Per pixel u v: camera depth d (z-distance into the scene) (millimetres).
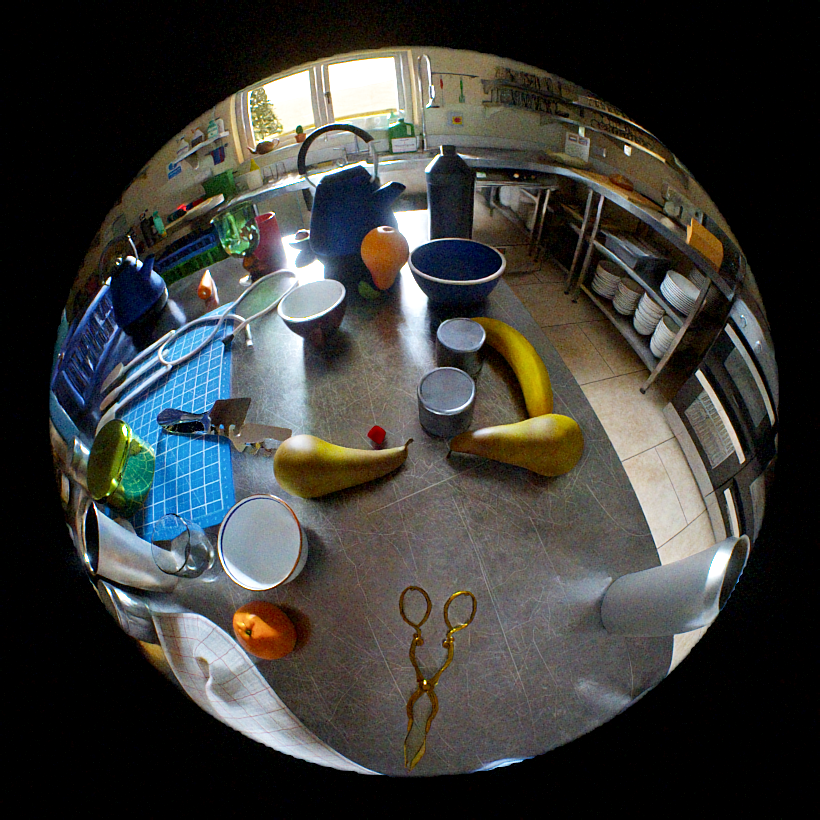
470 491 289
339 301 375
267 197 1214
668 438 1237
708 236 651
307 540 246
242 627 174
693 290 986
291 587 241
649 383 1330
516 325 419
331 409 353
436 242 452
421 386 302
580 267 1830
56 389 279
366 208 434
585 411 331
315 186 449
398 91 1247
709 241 654
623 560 230
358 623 223
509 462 271
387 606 232
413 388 363
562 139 1551
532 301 1867
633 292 1333
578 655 184
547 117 1305
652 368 1284
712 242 644
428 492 291
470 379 303
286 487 254
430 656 203
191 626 202
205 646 179
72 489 281
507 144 1630
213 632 200
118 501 241
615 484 277
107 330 522
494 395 351
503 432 269
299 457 253
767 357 441
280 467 252
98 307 438
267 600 232
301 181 1202
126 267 407
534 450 255
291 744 122
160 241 1122
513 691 174
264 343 432
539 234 1733
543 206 1543
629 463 1192
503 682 181
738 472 742
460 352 328
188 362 424
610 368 1518
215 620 213
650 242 1336
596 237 1411
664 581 135
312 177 1202
